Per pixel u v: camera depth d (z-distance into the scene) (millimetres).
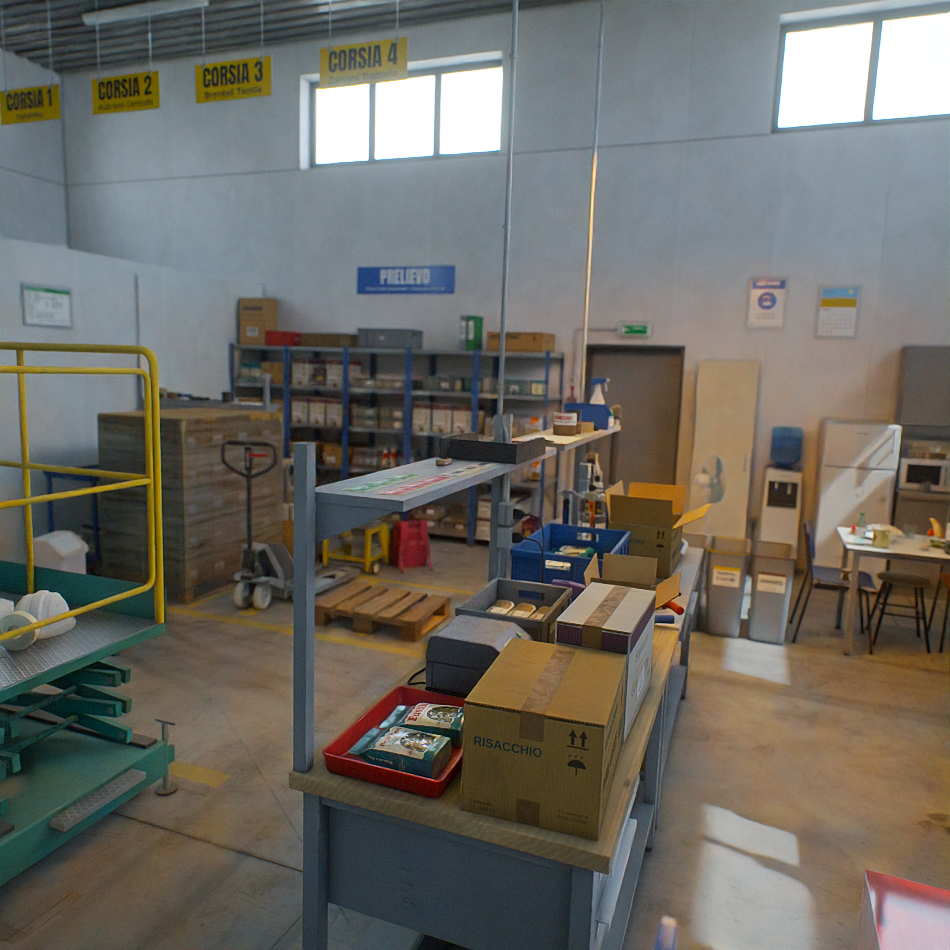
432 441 8228
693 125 6932
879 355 6602
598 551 3486
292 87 8377
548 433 3425
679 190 7039
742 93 6756
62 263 6288
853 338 6660
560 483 7784
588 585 2397
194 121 8896
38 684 2456
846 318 6656
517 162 7561
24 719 3189
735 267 6941
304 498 1630
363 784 1681
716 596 5149
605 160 7250
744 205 6854
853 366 6685
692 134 6944
